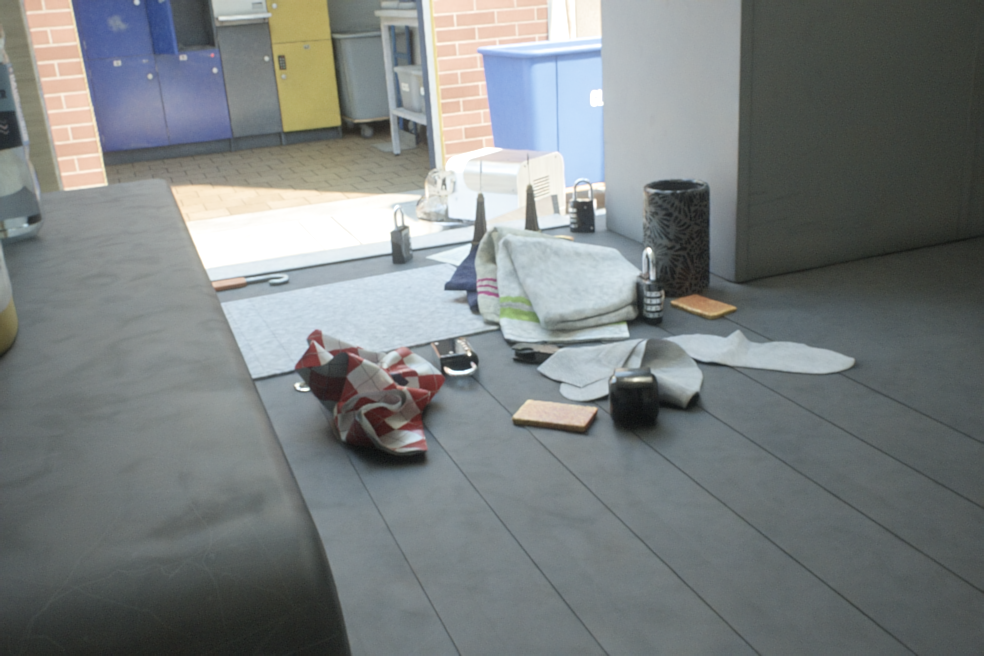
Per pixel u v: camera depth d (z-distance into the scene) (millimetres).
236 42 6747
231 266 1658
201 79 6735
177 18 7086
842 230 1443
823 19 1325
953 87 1440
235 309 1430
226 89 6814
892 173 1446
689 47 1402
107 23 6425
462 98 4826
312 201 5092
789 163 1374
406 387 1018
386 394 978
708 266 1366
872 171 1431
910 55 1395
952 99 1446
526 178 3119
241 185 5672
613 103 1645
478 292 1329
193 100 6756
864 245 1467
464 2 4690
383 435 995
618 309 1264
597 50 4052
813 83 1349
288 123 7033
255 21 6752
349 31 7502
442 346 1167
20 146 715
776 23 1300
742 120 1324
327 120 7127
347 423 990
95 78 6496
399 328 1302
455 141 4878
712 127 1384
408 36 6320
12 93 706
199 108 6786
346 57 6841
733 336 1155
